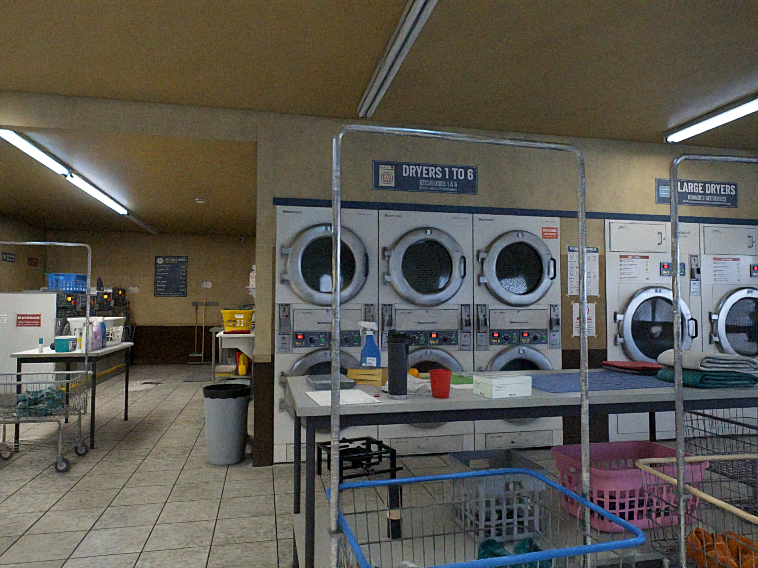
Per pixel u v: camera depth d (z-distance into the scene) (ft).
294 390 6.754
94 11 8.624
